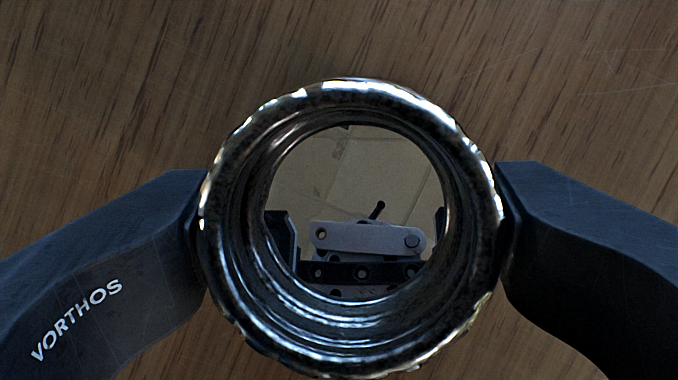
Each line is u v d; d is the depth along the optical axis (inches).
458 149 2.90
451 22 6.00
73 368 2.75
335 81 2.89
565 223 2.90
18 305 2.41
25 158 6.51
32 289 2.52
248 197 3.56
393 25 6.04
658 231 2.79
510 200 3.32
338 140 3.46
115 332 3.02
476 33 6.01
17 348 2.32
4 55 6.33
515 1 5.93
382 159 3.47
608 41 5.95
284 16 6.09
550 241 2.93
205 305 6.68
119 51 6.25
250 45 6.16
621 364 2.83
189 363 6.81
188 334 6.75
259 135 2.94
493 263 2.99
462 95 6.12
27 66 6.34
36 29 6.27
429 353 3.09
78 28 6.24
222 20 6.14
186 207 3.28
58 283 2.57
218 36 6.17
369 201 3.51
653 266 2.50
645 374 2.65
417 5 6.00
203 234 3.05
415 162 3.46
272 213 3.56
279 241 3.59
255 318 3.13
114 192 6.52
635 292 2.62
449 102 6.14
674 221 6.21
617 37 5.94
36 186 6.56
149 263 3.00
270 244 3.60
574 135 6.12
